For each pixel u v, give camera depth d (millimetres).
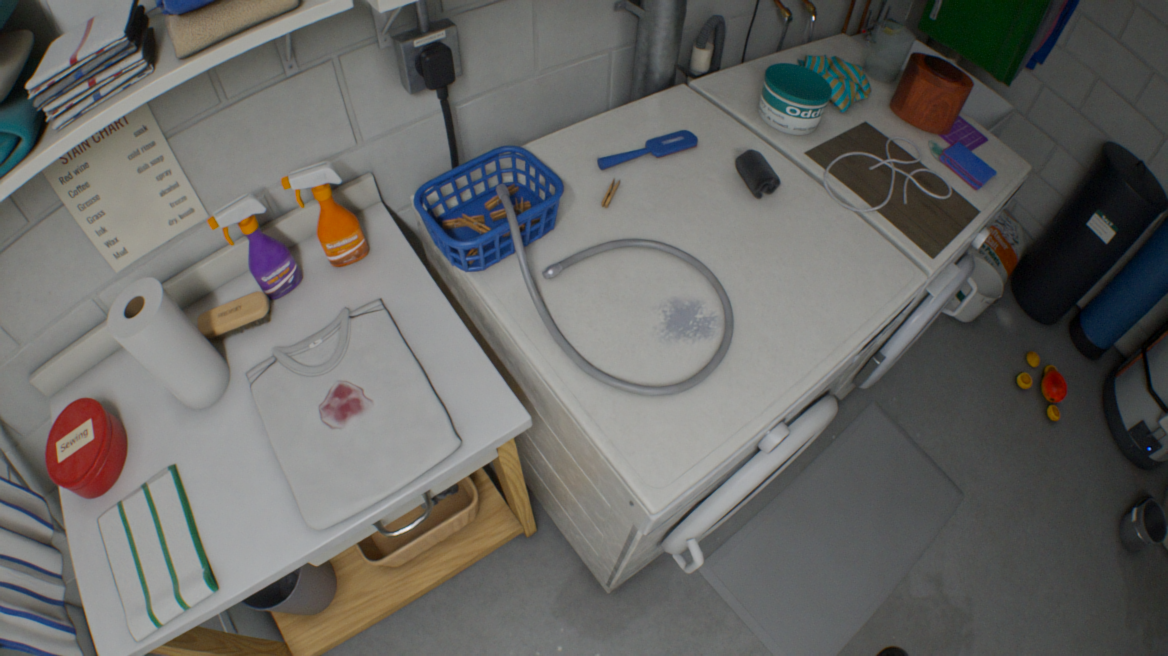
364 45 847
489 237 821
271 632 1323
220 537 691
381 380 850
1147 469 1656
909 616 1423
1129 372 1724
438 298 958
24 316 666
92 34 412
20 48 370
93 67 395
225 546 684
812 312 869
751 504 1643
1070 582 1428
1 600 435
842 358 826
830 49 1406
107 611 585
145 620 581
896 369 1938
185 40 445
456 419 832
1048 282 1958
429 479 776
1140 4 1250
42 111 408
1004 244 2091
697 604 1466
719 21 1266
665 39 1129
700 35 1283
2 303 614
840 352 828
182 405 807
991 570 1489
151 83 445
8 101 362
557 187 884
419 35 861
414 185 1146
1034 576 1460
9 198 539
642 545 929
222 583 651
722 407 769
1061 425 1802
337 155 972
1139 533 1394
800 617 1431
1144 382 1599
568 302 860
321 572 1202
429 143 1091
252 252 850
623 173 1034
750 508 1635
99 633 560
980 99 1671
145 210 754
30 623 479
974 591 1452
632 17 1170
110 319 632
